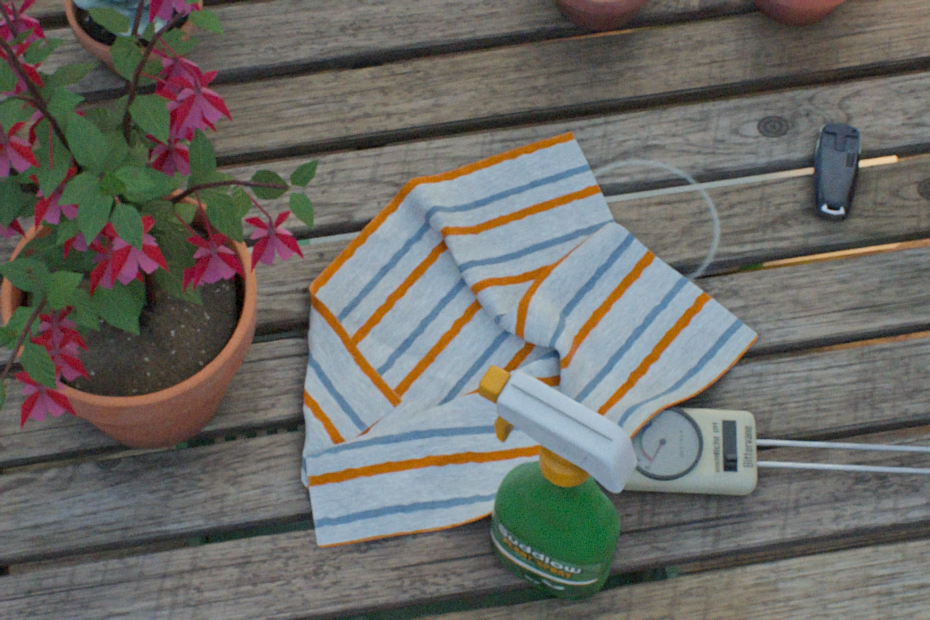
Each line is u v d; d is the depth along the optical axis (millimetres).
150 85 1492
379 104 1480
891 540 1852
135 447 1347
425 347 1385
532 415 1119
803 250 1430
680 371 1375
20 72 1058
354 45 1504
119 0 1420
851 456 1350
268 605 1300
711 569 1838
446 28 1512
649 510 1332
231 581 1307
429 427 1345
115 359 1242
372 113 1476
